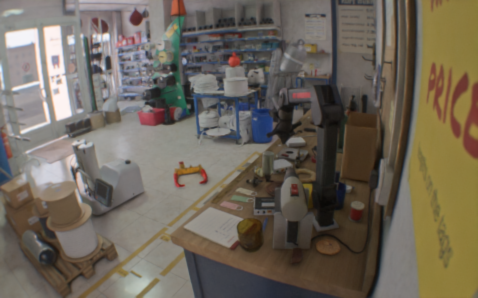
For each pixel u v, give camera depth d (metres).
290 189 0.767
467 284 0.122
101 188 2.176
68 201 1.601
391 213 0.615
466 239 0.145
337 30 2.174
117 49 8.564
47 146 4.704
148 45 5.292
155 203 2.700
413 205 0.359
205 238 0.853
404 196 0.472
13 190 1.815
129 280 1.698
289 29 6.047
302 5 5.682
